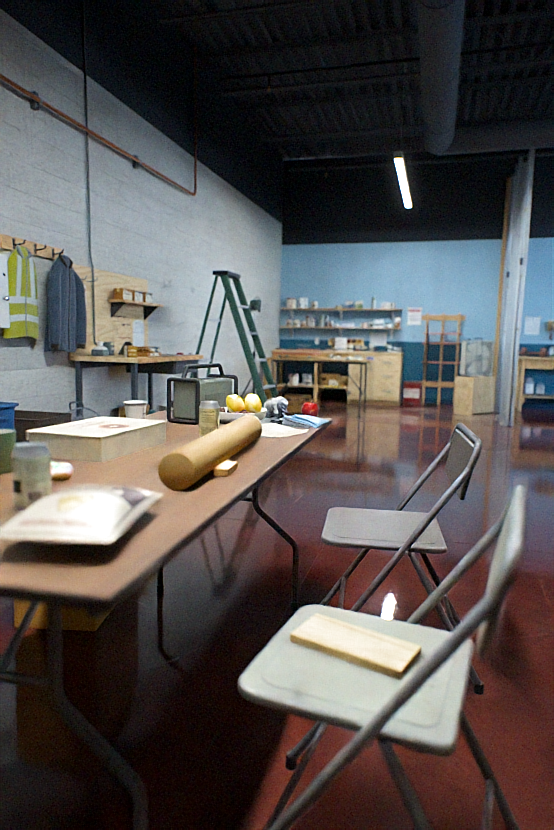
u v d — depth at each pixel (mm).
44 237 4376
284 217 10662
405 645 1195
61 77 4494
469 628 868
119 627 2201
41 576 815
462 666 1161
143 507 1009
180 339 6737
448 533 3352
